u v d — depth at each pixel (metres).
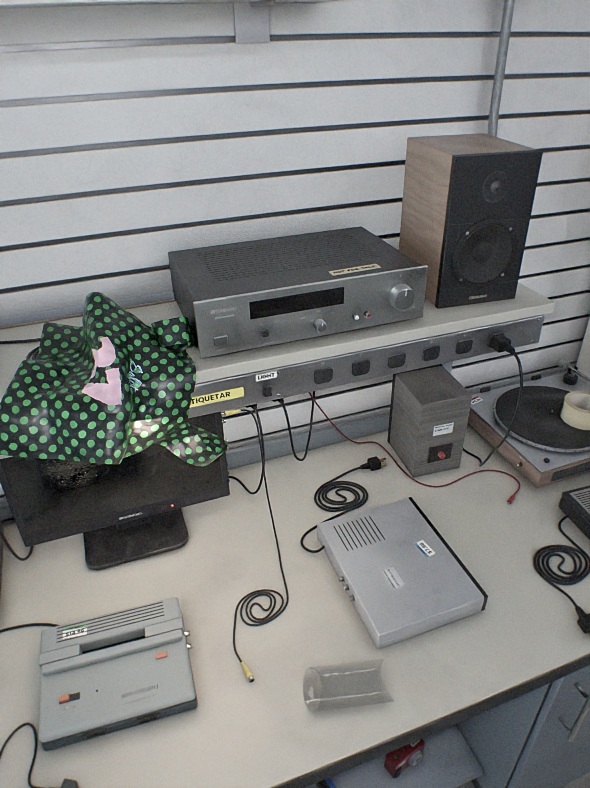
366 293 0.966
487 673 0.966
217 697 0.939
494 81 1.147
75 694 0.898
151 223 1.078
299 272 0.968
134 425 0.887
